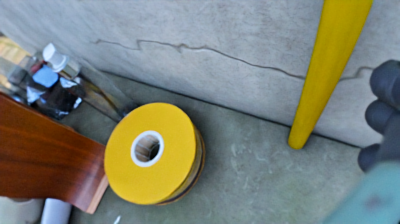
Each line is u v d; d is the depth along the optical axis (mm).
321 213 210
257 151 265
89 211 285
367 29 108
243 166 261
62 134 249
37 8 300
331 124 222
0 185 178
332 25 87
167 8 175
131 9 199
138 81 406
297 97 207
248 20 148
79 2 229
